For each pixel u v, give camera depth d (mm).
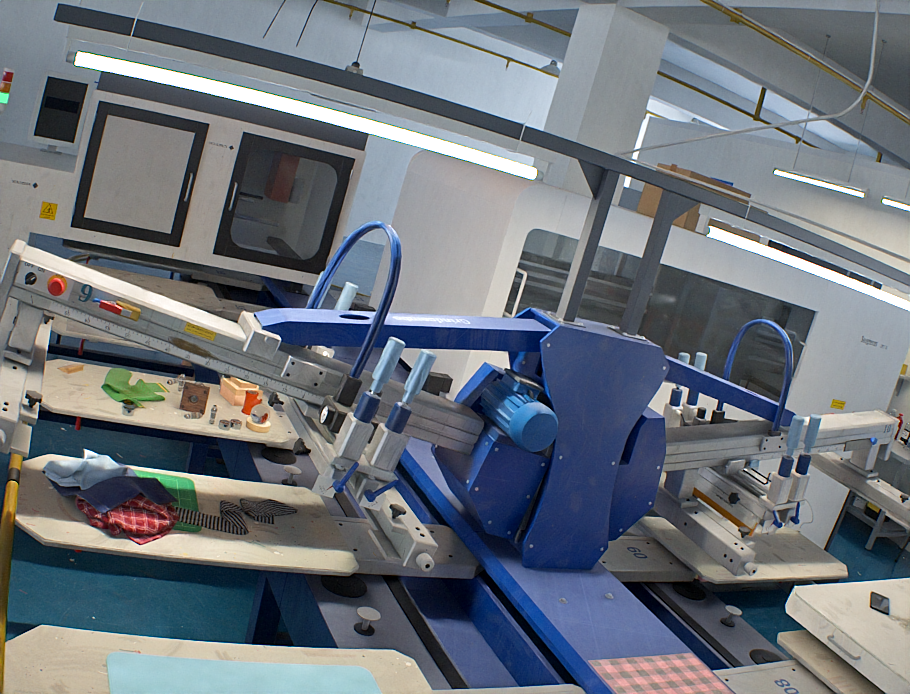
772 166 8502
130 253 4697
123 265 8061
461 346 2171
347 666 1656
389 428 1875
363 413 1833
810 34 7374
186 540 1943
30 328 1740
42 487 1929
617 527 2482
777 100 11557
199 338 1897
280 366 1997
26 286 1697
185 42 1702
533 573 2285
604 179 2224
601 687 1813
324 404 2006
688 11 6169
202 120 4272
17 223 4039
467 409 2320
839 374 4309
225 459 3092
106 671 1383
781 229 2520
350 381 1988
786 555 3000
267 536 2095
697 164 9610
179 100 4205
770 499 2494
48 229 4121
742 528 2494
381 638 1953
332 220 4718
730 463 2661
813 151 7987
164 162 4250
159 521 1916
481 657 2178
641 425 2391
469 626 2321
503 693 1764
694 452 2613
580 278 2286
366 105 1907
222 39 1732
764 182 8588
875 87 8339
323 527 2240
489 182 3494
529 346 2249
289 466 2646
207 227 4474
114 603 2943
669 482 2718
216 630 3017
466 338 2169
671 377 2479
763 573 2768
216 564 1904
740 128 12560
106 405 2548
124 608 2937
